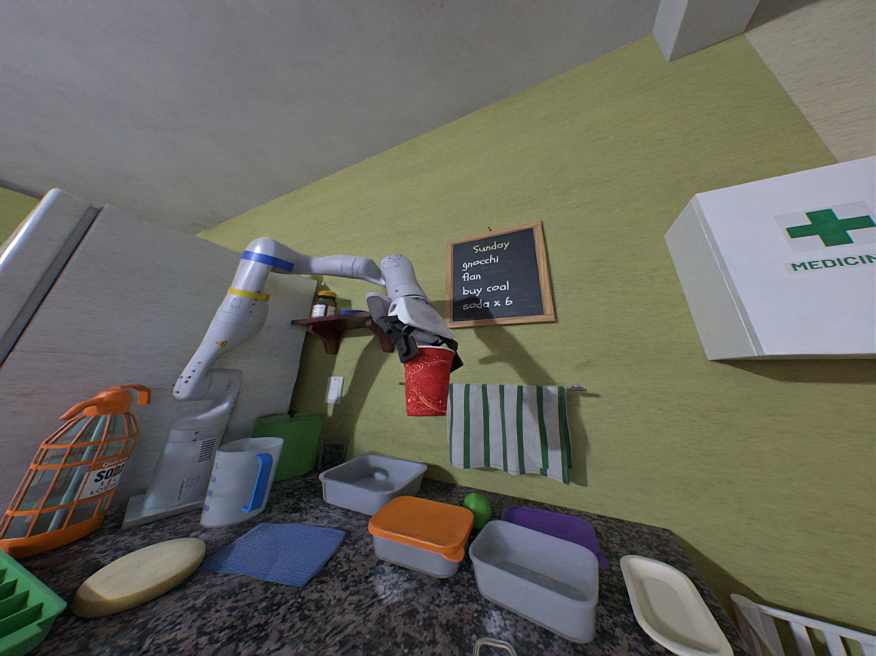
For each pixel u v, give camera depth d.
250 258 0.554
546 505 0.501
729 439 0.435
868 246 0.336
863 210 0.349
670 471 0.452
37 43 0.819
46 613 0.255
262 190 1.483
